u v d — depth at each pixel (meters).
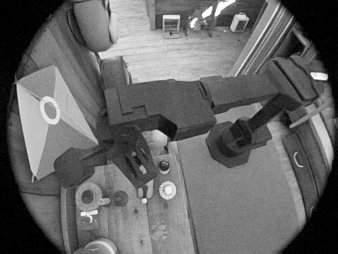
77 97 0.693
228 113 0.709
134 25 2.124
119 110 0.143
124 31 2.050
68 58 0.628
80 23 0.613
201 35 2.106
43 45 0.435
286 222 0.516
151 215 0.503
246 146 0.510
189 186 0.563
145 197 0.487
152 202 0.521
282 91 0.208
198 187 0.563
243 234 0.499
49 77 0.433
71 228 0.430
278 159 0.627
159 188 0.542
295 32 1.017
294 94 0.209
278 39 1.117
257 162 0.617
